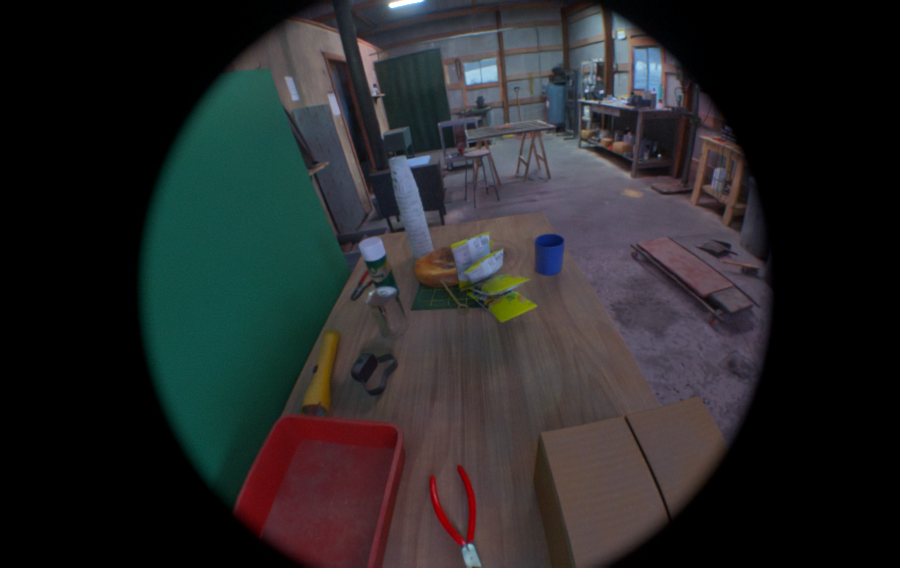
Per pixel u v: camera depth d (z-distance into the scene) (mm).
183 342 396
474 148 6698
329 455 467
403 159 814
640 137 3288
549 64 6476
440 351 630
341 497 407
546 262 761
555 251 736
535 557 313
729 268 1888
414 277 895
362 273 969
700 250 2127
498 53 6337
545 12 5714
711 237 2249
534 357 577
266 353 590
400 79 4776
